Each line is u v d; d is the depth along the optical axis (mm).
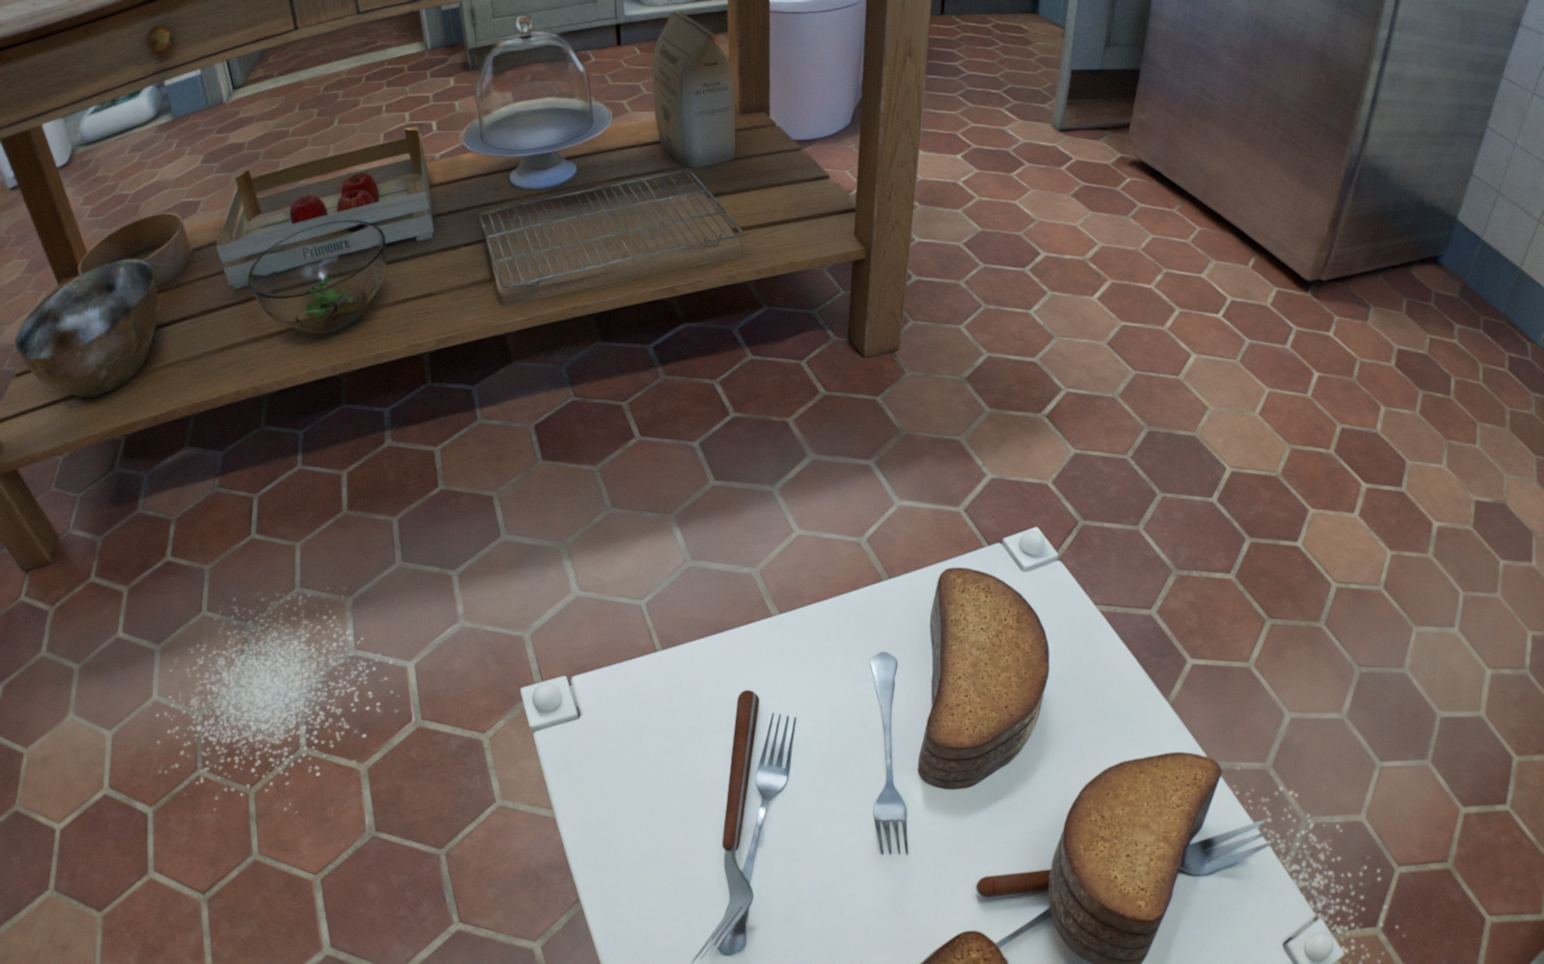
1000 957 416
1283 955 454
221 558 1266
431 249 1522
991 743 545
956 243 1980
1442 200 1877
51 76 814
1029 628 607
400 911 883
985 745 542
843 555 1301
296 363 1275
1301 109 1704
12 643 1096
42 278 1988
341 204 1521
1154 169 2348
